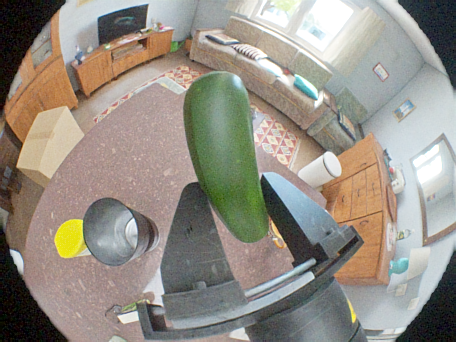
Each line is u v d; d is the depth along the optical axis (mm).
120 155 377
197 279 54
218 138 79
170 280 51
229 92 74
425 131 465
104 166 344
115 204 198
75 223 129
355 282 564
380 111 1379
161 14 1199
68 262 174
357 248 69
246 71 1629
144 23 1028
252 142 91
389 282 349
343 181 1184
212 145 80
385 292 326
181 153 447
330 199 1230
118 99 1225
